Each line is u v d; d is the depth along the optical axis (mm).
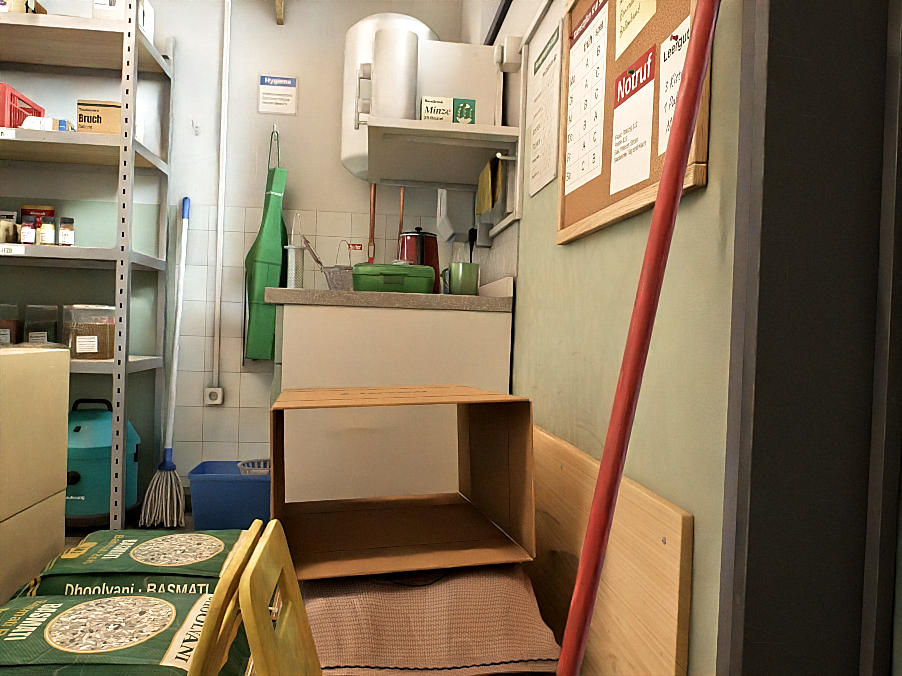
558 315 1341
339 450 1692
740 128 698
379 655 953
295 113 2996
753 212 659
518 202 1692
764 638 656
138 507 2731
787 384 654
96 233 2915
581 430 1175
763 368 650
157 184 2941
